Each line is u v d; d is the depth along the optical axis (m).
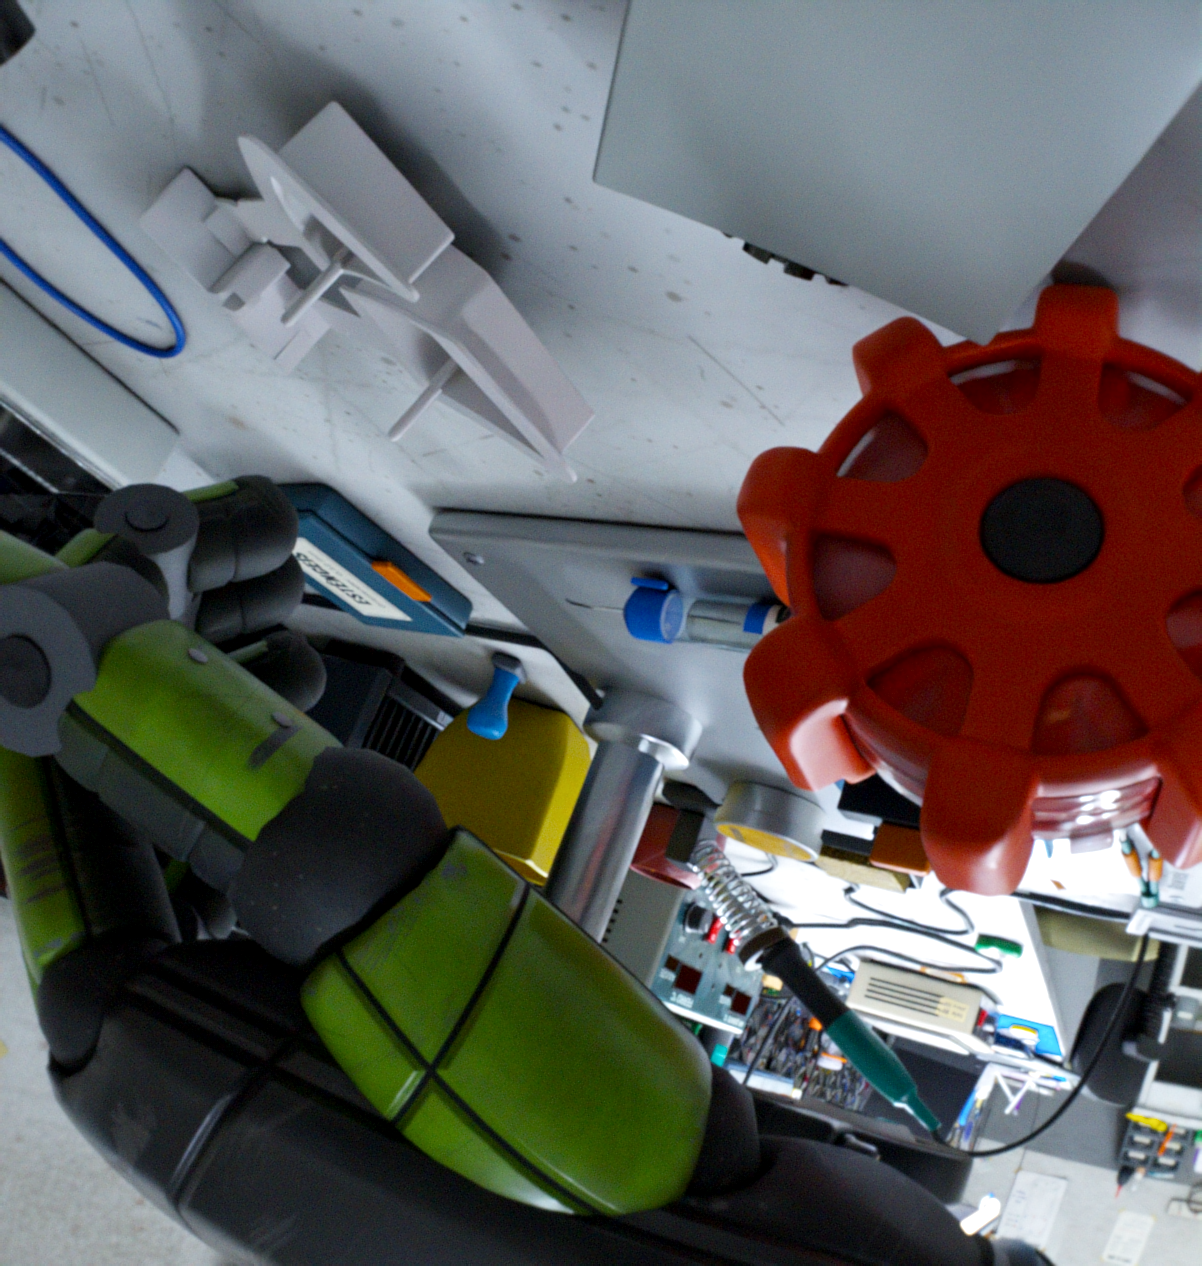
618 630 0.379
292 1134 0.081
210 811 0.088
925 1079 1.817
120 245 0.271
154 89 0.200
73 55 0.195
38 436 0.354
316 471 0.379
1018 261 0.100
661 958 0.768
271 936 0.088
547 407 0.217
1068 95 0.079
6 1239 0.500
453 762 0.553
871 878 0.576
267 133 0.205
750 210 0.110
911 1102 0.501
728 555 0.295
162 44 0.185
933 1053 1.813
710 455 0.265
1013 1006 1.102
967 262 0.104
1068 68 0.076
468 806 0.537
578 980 0.090
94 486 0.387
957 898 0.650
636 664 0.407
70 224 0.268
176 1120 0.082
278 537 0.141
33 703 0.088
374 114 0.189
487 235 0.214
